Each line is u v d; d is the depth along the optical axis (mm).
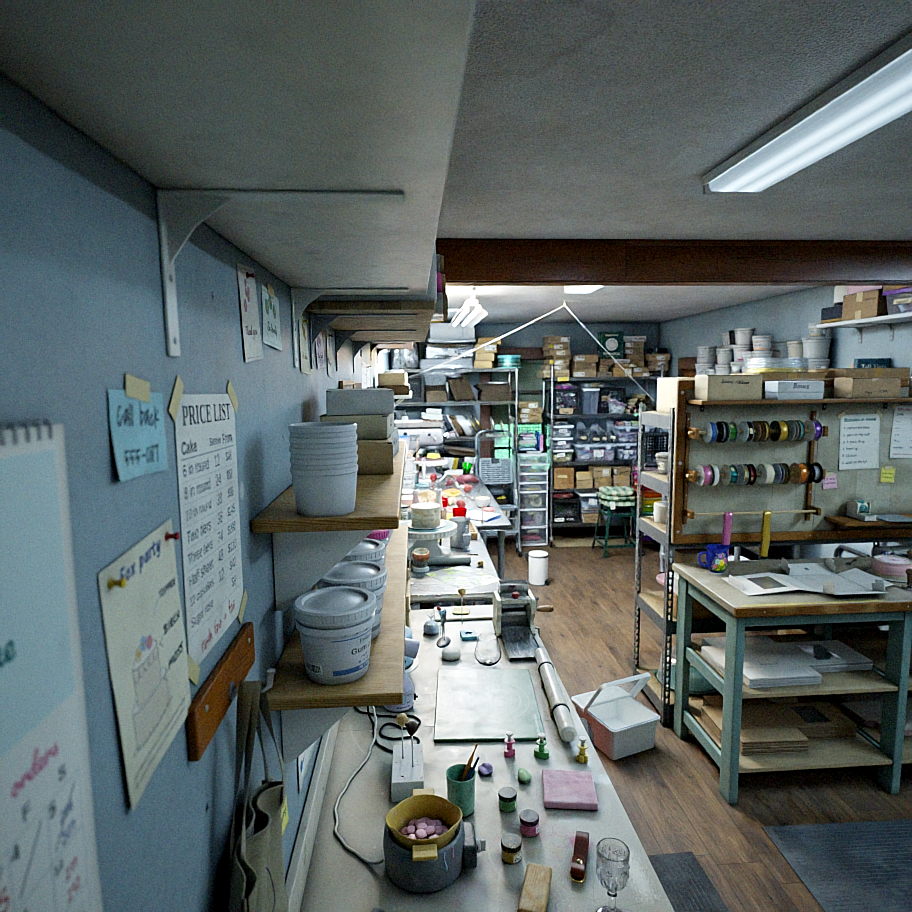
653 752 3097
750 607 2567
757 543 3243
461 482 5399
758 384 2956
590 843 1308
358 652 1011
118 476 521
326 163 543
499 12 1031
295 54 360
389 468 1359
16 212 393
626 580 5700
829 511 3224
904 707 2717
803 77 1269
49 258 428
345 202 663
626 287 4269
